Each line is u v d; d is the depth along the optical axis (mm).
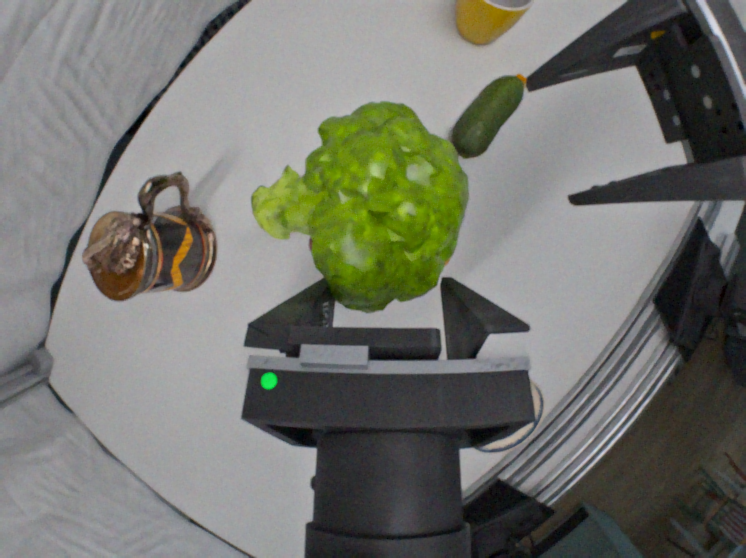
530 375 433
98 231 244
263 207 251
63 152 264
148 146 361
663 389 1498
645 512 1714
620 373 399
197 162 370
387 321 411
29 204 240
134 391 413
